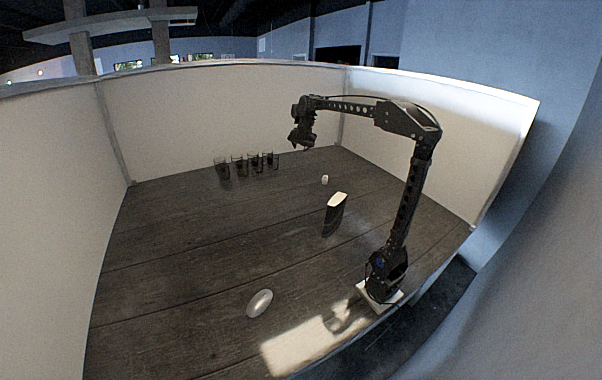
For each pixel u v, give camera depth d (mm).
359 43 4321
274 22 7230
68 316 346
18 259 247
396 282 535
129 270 614
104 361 347
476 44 1140
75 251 471
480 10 996
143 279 595
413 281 646
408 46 1682
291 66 1258
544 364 131
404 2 2962
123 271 606
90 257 546
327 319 543
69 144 530
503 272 700
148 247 720
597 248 160
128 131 972
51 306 302
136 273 610
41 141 381
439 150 1004
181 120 1108
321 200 1064
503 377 187
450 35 1291
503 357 232
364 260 736
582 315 122
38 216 341
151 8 2584
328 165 1430
